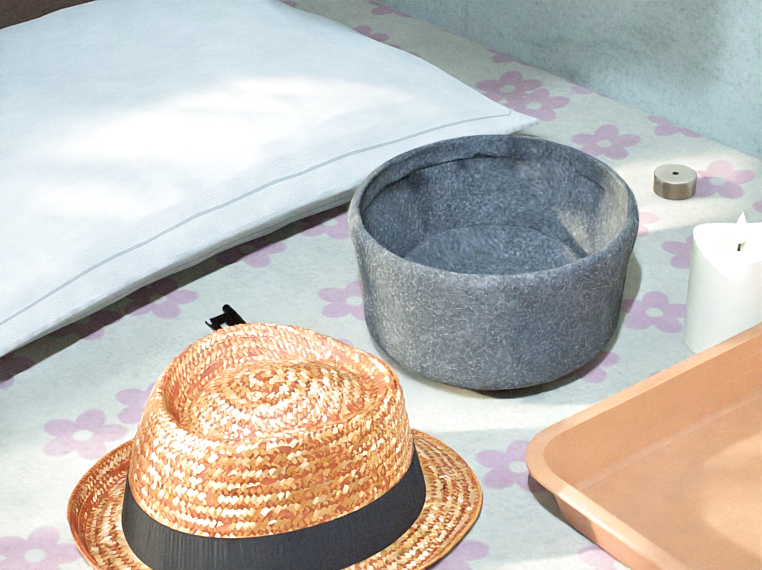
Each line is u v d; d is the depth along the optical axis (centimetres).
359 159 162.9
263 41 171.5
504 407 142.6
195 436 121.1
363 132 163.4
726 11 180.3
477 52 195.1
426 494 130.8
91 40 171.0
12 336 141.0
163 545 123.9
